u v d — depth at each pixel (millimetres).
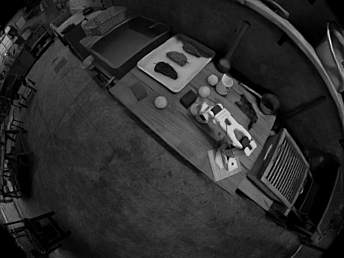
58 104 1458
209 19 515
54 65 1666
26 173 1122
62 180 1205
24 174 1106
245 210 1197
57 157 1276
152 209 1204
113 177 1272
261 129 611
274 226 1089
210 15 486
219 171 549
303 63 305
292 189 500
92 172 1270
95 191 1216
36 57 1663
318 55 148
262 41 414
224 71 649
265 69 534
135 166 1312
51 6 978
